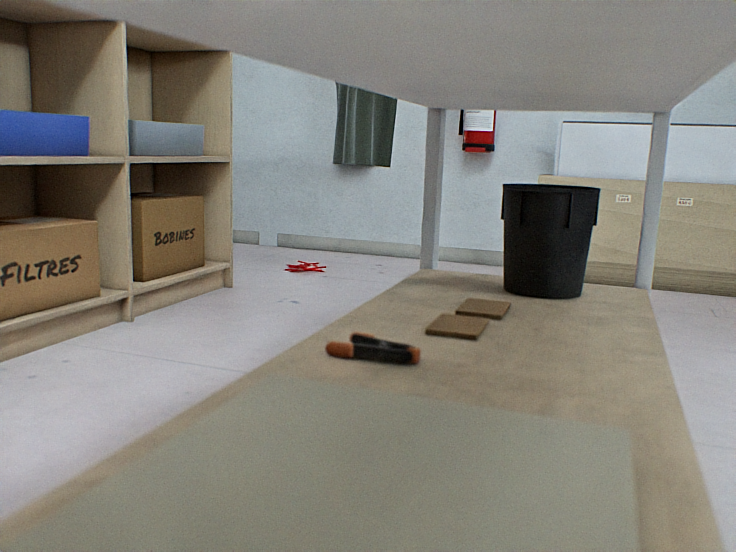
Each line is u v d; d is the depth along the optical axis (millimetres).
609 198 2876
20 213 2050
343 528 559
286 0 573
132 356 1738
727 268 2768
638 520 655
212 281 2537
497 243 3320
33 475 1105
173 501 591
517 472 669
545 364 1136
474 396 976
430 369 1090
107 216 2022
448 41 756
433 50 828
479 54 847
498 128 3226
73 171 2037
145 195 2354
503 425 784
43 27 1987
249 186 3725
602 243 2916
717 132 2745
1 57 1931
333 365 1093
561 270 1637
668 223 2815
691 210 2777
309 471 656
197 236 2433
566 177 2920
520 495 623
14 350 1687
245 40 800
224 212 2561
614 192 2865
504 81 1151
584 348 1239
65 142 1794
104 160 1887
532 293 1662
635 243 2871
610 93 1292
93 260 1912
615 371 1112
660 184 1773
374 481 641
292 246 3690
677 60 831
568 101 1518
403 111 3367
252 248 3628
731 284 2772
